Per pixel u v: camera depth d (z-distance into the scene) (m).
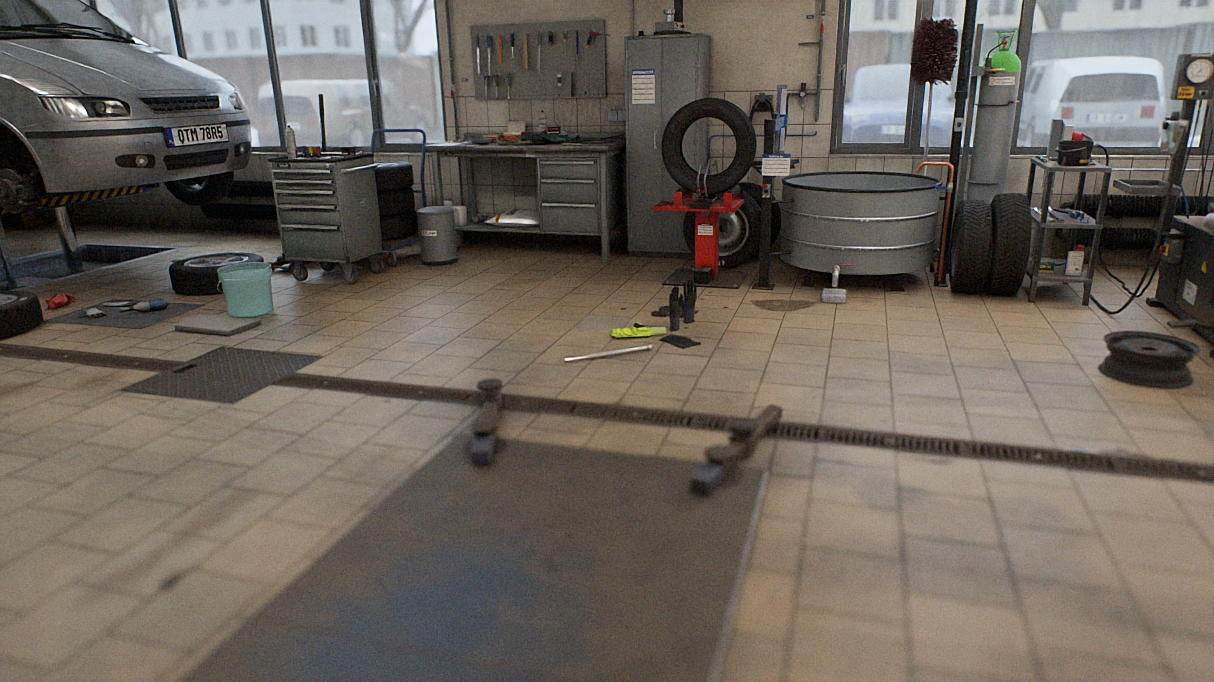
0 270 6.690
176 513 2.644
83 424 3.374
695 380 3.693
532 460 2.930
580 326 4.552
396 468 2.917
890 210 4.854
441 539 2.436
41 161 4.717
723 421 3.259
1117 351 3.565
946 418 3.222
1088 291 4.677
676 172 5.309
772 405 3.197
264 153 7.537
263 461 2.998
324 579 2.252
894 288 5.135
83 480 2.886
